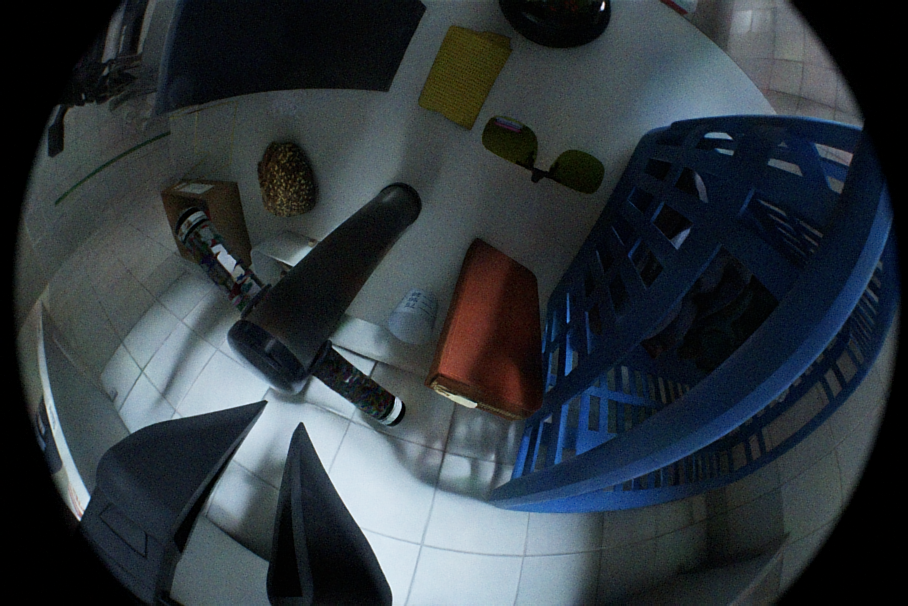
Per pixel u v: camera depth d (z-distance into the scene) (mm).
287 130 248
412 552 227
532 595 186
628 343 131
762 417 203
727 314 240
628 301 260
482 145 239
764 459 157
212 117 227
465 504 296
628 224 251
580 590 185
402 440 352
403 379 429
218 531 135
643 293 133
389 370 435
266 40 58
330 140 255
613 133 198
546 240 294
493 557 237
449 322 208
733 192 68
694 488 207
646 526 266
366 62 145
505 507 172
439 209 295
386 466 315
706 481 214
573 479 101
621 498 202
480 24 154
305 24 69
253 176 298
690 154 105
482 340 201
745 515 148
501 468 348
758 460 170
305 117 236
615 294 270
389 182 283
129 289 311
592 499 200
